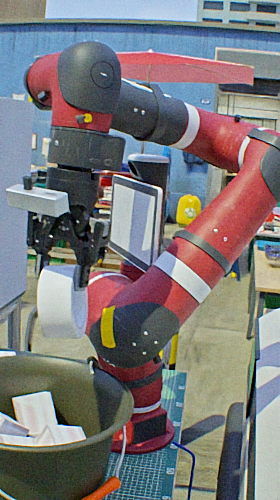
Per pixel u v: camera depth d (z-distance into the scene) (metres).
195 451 2.534
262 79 8.416
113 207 1.194
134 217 1.078
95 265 5.905
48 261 0.812
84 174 0.738
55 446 0.699
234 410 1.763
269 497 0.817
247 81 5.602
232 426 1.657
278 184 0.935
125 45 8.784
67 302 0.745
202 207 9.049
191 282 0.896
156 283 0.900
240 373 3.475
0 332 3.836
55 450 0.695
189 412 2.922
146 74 6.336
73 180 0.735
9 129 1.796
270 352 1.423
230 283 5.673
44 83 0.771
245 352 3.837
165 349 1.624
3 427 0.830
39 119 9.294
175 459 1.097
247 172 0.927
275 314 1.696
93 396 0.944
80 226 0.755
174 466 1.070
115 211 1.182
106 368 1.133
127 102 0.908
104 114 0.731
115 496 0.956
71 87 0.709
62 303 0.746
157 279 0.903
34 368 0.977
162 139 0.986
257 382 1.288
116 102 0.744
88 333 0.960
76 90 0.708
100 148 0.740
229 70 5.374
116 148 0.748
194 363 3.592
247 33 8.383
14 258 1.980
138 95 0.921
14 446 0.687
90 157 0.735
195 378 3.362
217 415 2.906
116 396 0.890
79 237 0.768
